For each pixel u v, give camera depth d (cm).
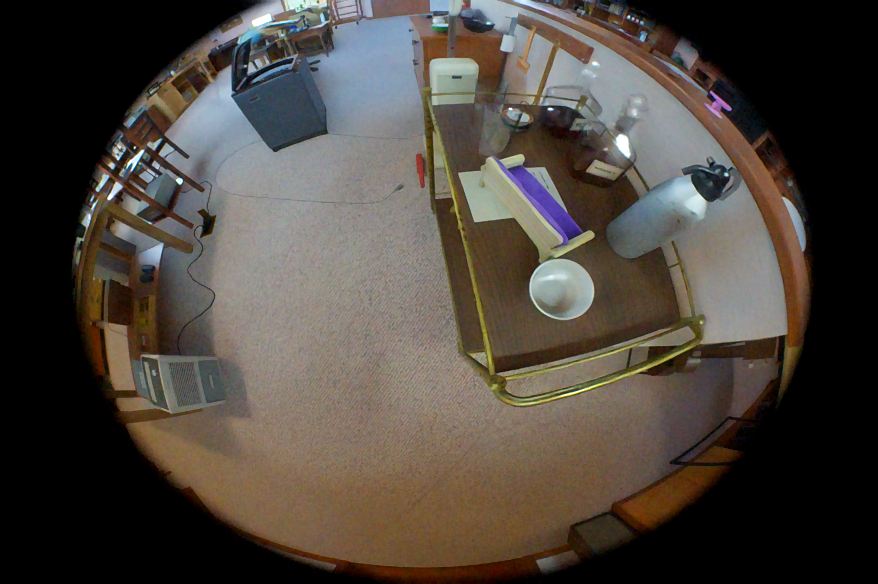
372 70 176.5
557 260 38.5
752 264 23.0
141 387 69.4
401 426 100.1
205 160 148.2
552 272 41.4
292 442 94.5
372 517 80.4
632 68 31.8
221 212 131.0
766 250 19.1
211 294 115.7
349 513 80.4
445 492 88.4
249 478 82.0
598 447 93.9
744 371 97.7
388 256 122.1
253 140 150.3
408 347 110.7
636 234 36.1
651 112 35.8
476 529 77.8
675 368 71.4
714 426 87.0
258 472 84.9
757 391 88.3
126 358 96.0
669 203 26.9
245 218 129.1
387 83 166.5
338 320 113.6
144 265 91.9
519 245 44.5
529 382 106.1
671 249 45.6
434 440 98.2
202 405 76.7
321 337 111.2
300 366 106.9
